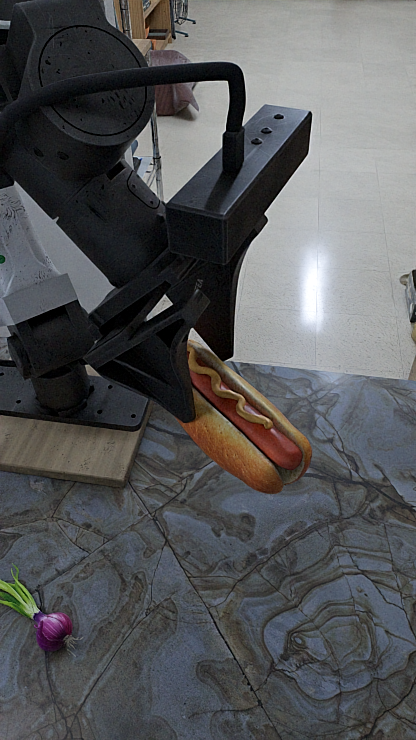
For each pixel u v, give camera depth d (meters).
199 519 0.584
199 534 0.572
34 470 0.618
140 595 0.529
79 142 0.252
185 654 0.491
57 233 1.642
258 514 0.586
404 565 0.543
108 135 0.256
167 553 0.558
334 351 2.083
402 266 2.448
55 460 0.621
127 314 0.374
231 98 0.248
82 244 0.338
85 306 1.823
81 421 0.650
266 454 0.364
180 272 0.312
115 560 0.554
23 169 0.317
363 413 0.678
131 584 0.537
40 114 0.248
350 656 0.487
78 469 0.612
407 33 4.838
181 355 0.343
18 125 0.281
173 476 0.622
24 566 0.552
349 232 2.650
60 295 0.562
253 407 0.390
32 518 0.589
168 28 4.727
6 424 0.659
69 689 0.474
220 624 0.509
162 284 0.362
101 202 0.321
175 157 3.257
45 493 0.610
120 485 0.608
